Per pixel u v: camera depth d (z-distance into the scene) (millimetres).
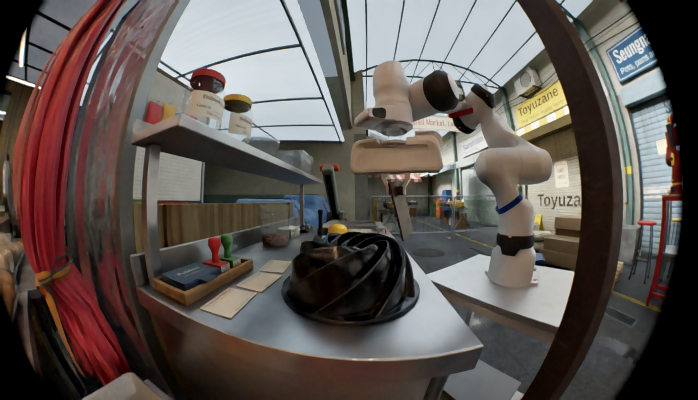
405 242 4222
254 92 2379
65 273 156
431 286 303
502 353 656
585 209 100
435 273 537
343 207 4536
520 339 691
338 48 1884
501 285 362
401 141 367
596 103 66
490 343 788
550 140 2623
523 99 3263
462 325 175
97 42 228
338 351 162
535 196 3290
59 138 159
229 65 1699
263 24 1163
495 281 386
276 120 3461
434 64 4550
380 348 163
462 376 419
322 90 2316
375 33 3380
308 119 3363
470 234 4466
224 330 175
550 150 2668
